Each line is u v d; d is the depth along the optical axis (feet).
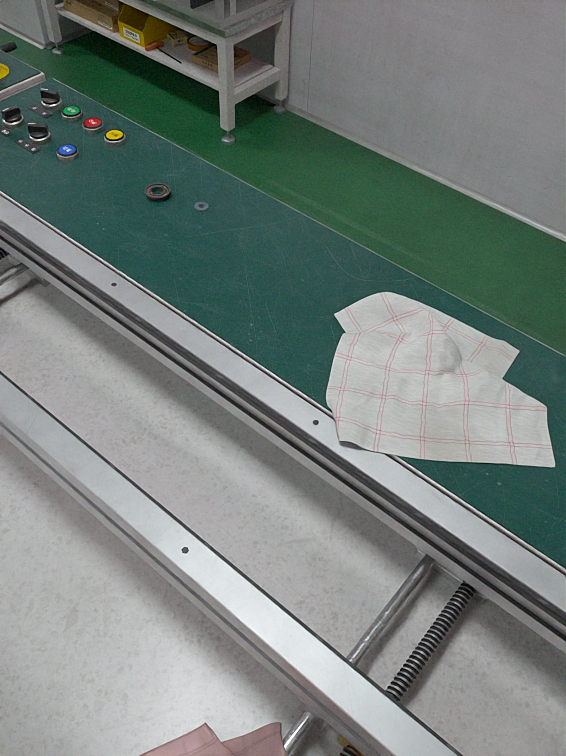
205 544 2.037
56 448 2.212
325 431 2.291
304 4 8.118
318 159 8.482
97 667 2.157
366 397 2.366
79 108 3.412
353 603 2.314
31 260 2.926
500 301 7.019
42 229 2.885
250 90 8.416
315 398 2.372
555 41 6.556
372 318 2.600
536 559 2.030
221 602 1.916
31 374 2.879
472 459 2.229
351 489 2.318
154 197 3.004
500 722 2.098
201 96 9.314
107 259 2.778
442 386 2.408
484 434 2.296
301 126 8.935
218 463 2.639
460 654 2.221
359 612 2.295
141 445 2.678
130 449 2.665
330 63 8.366
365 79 8.176
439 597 2.337
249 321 2.590
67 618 2.249
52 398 2.805
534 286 7.177
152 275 2.728
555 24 6.469
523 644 2.248
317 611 2.293
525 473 2.211
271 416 2.352
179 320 2.585
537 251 7.532
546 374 2.477
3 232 2.981
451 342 2.437
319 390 2.394
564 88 6.755
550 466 2.226
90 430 2.714
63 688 2.115
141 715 2.075
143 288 2.694
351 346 2.500
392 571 2.390
